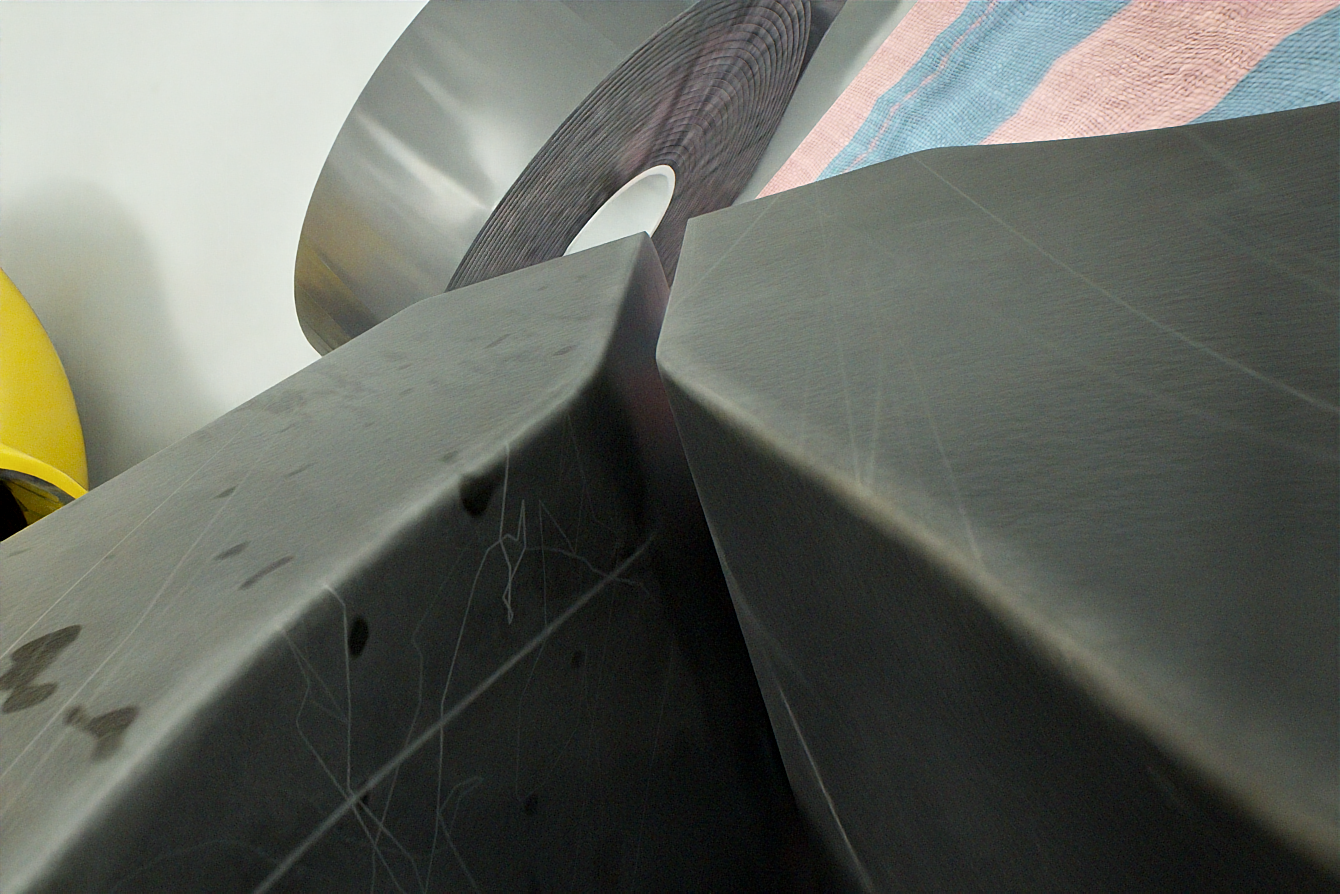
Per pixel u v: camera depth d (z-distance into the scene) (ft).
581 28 0.389
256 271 0.812
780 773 0.194
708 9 0.398
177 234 0.858
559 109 0.384
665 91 0.424
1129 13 0.493
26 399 0.751
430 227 0.413
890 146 0.547
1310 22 0.472
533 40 0.393
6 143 0.974
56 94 0.927
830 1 0.495
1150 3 0.490
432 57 0.409
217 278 0.837
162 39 0.847
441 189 0.407
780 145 0.583
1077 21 0.502
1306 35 0.472
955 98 0.529
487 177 0.396
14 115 0.963
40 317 0.969
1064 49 0.505
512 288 0.174
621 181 0.459
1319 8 0.471
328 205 0.446
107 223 0.905
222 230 0.829
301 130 0.774
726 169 0.543
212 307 0.843
